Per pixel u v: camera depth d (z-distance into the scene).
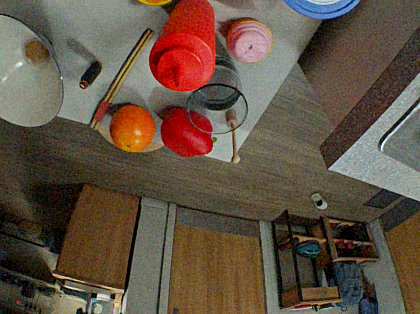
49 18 0.278
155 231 1.831
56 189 1.945
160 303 1.479
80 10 0.277
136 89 0.383
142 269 1.601
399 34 0.190
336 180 1.804
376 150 0.243
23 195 2.063
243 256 1.976
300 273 2.051
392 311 1.763
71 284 1.388
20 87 0.323
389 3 0.202
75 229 1.593
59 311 2.288
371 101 0.222
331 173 1.736
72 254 1.473
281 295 1.802
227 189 1.884
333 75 0.292
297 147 1.531
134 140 0.368
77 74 0.355
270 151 1.562
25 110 0.327
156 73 0.194
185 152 0.400
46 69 0.330
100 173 1.753
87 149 1.555
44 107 0.327
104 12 0.284
